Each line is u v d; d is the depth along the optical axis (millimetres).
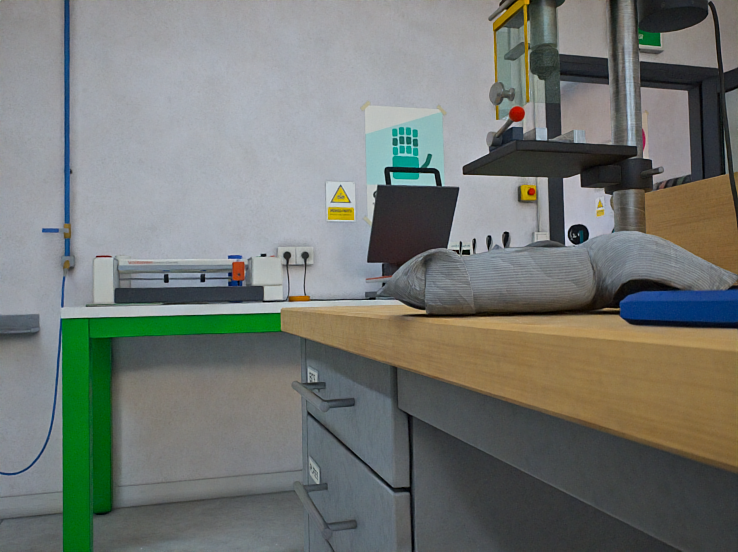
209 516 2798
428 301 449
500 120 3543
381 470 654
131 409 2981
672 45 3866
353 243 3294
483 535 637
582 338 269
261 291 2729
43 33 2950
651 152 5931
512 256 447
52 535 2604
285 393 3170
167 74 3087
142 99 3052
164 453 3010
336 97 3303
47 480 2876
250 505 2936
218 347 3096
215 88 3144
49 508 2866
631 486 293
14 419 2851
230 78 3165
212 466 3065
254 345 3141
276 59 3230
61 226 2936
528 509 651
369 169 3332
